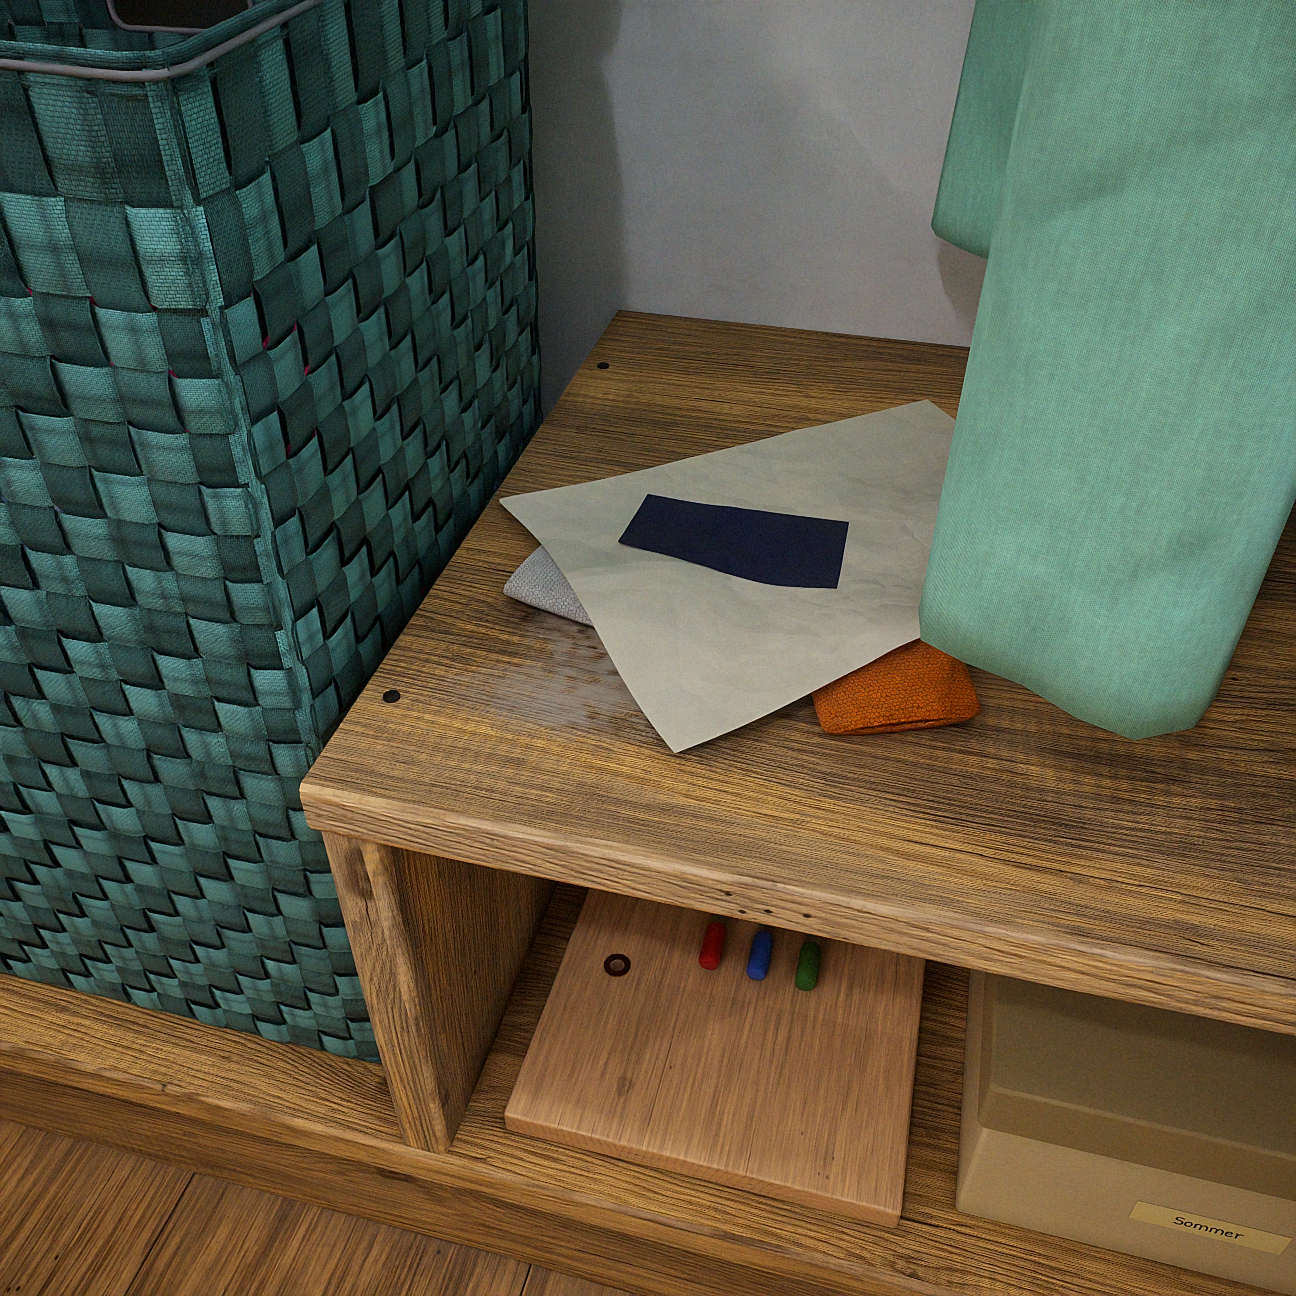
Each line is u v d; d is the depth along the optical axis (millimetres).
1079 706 375
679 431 698
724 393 734
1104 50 281
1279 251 271
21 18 692
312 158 425
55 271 389
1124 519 333
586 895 778
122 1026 726
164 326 393
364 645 545
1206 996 417
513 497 633
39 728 560
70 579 486
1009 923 425
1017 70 607
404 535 567
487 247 611
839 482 651
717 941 733
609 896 775
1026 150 304
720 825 461
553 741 497
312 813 485
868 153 728
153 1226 743
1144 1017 582
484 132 580
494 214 611
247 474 431
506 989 726
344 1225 743
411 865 536
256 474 432
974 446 356
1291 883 439
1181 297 294
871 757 490
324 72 423
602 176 779
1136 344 310
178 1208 751
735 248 786
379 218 484
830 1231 631
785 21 694
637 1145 646
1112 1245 619
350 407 489
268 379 423
